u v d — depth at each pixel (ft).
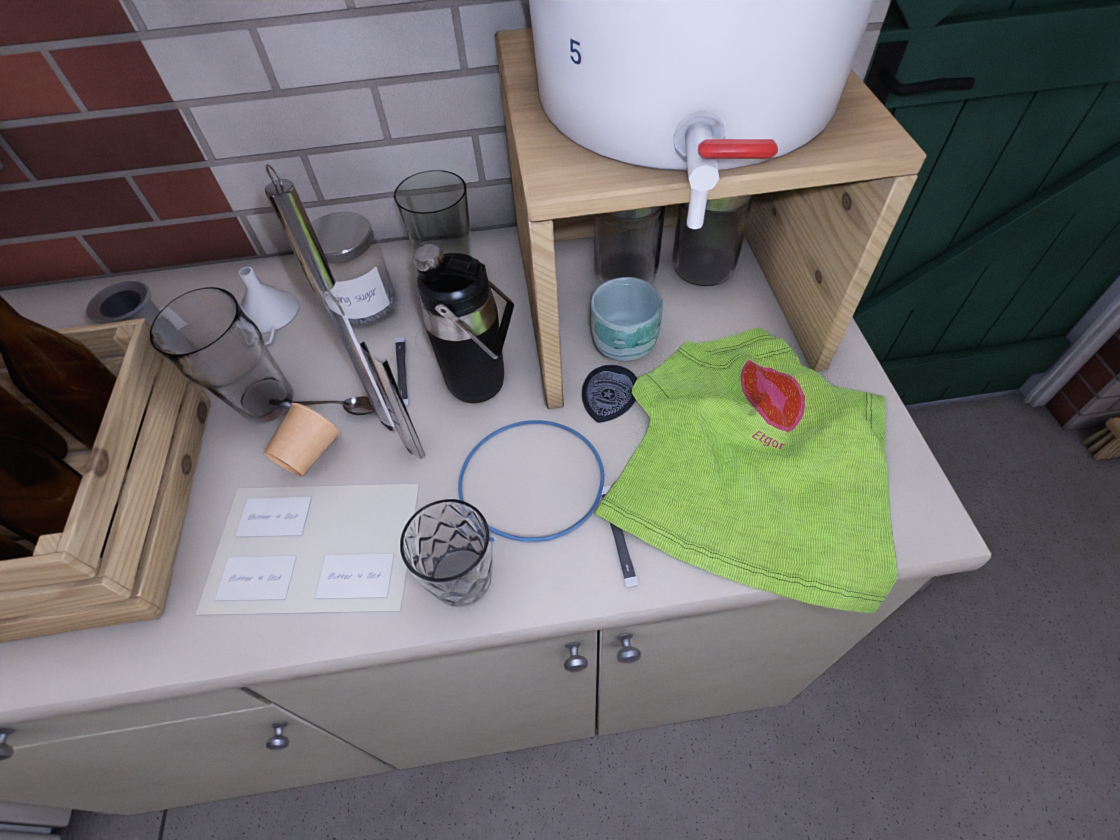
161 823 4.210
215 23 2.223
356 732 2.932
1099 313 5.071
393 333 2.689
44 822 3.945
